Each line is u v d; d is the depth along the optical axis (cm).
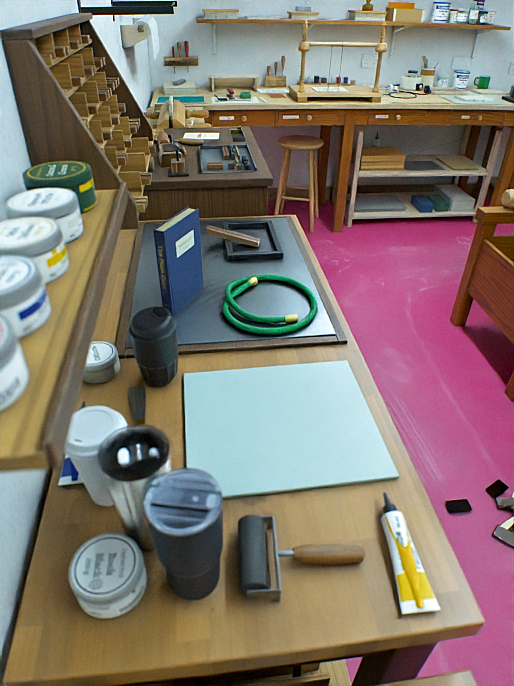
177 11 320.4
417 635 59.6
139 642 58.1
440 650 134.2
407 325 264.6
